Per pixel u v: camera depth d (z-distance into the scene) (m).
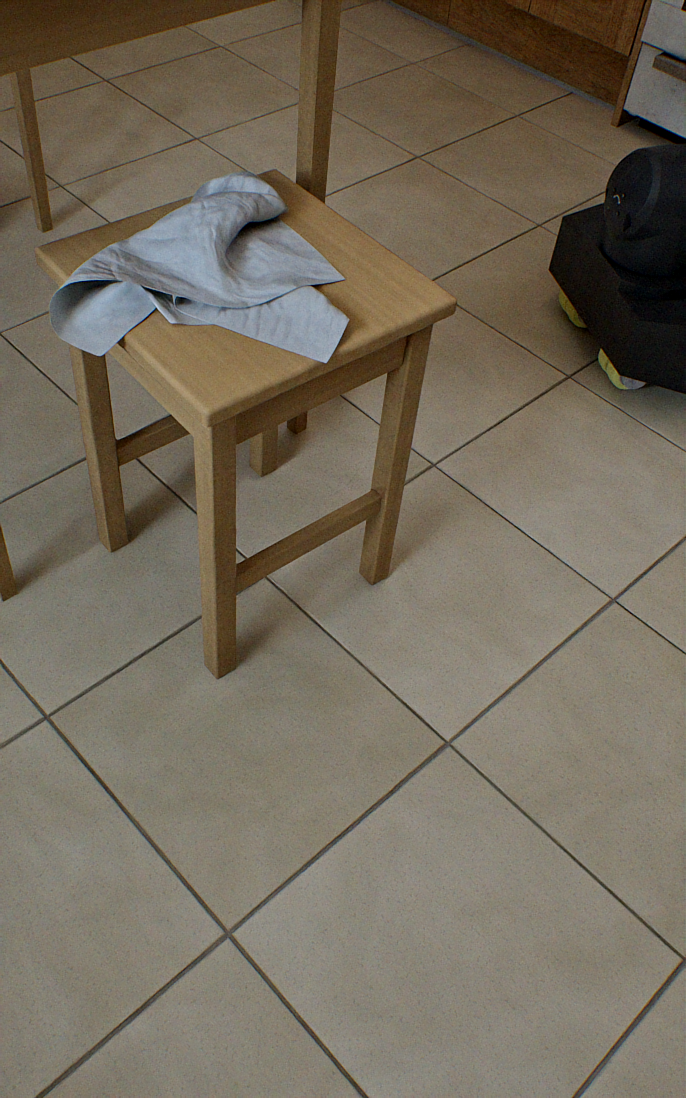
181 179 1.987
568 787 1.144
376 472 1.186
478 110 2.287
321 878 1.051
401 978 0.989
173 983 0.973
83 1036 0.933
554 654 1.270
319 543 1.172
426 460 1.496
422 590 1.324
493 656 1.260
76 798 1.092
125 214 1.886
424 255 1.866
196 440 0.933
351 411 1.555
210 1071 0.922
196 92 2.246
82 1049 0.926
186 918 1.013
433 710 1.200
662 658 1.277
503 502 1.445
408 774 1.141
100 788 1.101
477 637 1.278
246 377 0.892
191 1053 0.931
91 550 1.329
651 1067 0.951
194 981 0.973
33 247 1.791
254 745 1.151
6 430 1.471
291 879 1.051
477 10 2.478
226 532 1.018
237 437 0.943
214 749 1.144
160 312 0.947
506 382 1.631
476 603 1.316
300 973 0.985
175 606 1.277
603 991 0.995
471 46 2.527
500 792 1.137
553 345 1.708
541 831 1.106
